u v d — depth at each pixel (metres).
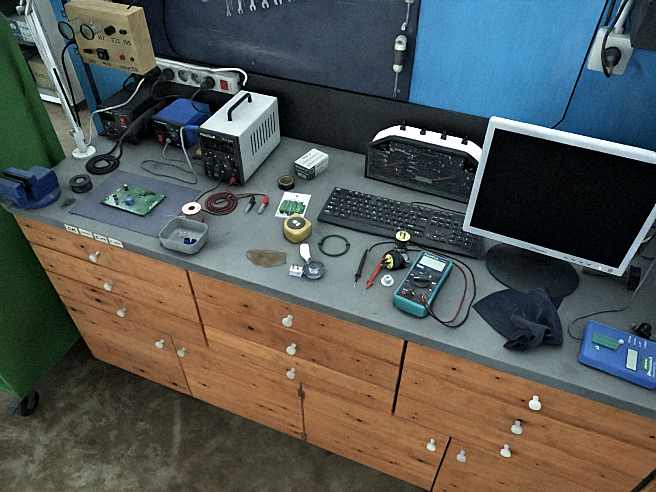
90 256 1.427
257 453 1.866
